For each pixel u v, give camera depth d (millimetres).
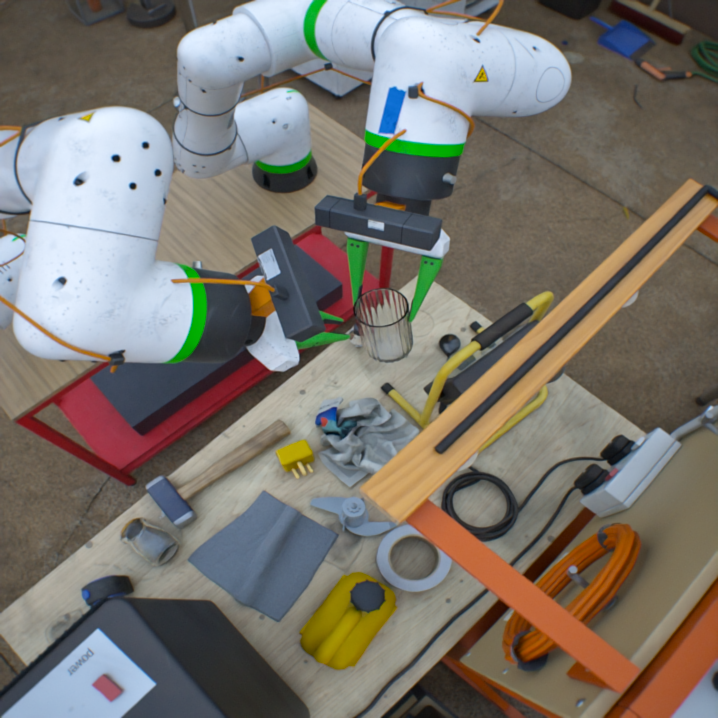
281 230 602
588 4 2928
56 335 468
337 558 1013
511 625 679
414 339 1199
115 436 1837
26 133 512
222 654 729
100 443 1826
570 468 1082
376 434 1109
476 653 852
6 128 523
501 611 1157
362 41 794
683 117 2682
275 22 863
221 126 1073
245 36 860
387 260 1894
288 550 1018
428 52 554
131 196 469
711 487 614
